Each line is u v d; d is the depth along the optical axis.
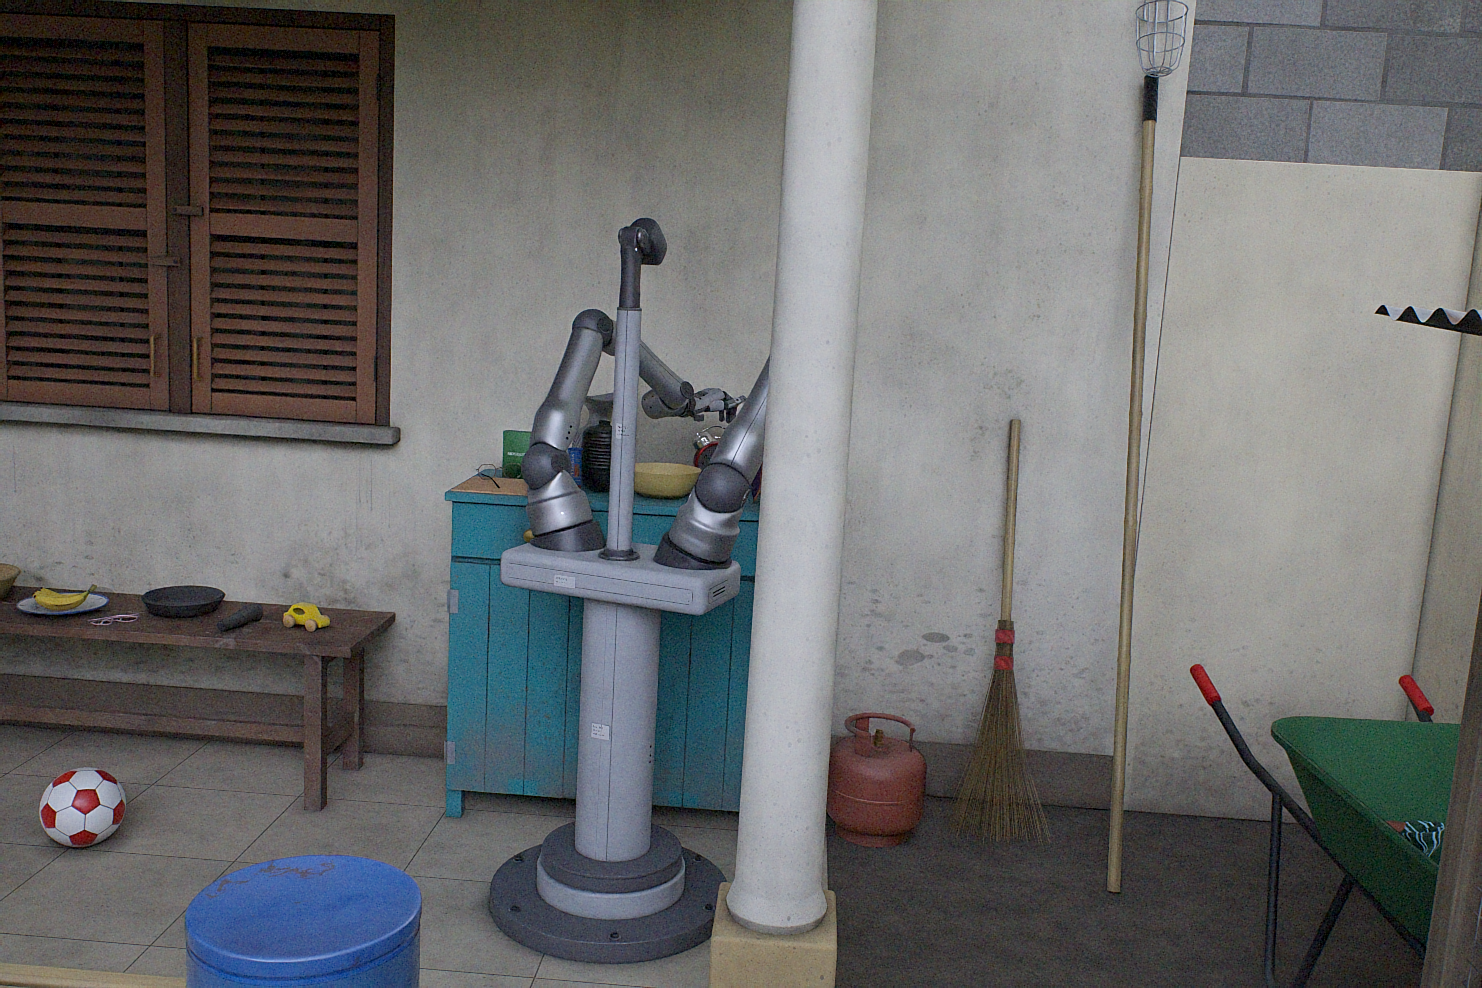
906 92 3.472
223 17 3.547
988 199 3.504
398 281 3.632
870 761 3.381
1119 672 3.277
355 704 3.682
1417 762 2.798
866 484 3.647
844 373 2.192
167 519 3.783
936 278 3.545
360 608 3.792
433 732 3.832
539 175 3.563
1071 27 3.422
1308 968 2.678
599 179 3.555
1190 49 3.413
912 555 3.672
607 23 3.488
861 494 3.653
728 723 3.339
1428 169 3.545
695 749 3.355
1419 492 3.562
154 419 3.660
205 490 3.762
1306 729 2.811
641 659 2.862
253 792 3.529
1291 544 3.605
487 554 3.304
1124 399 3.568
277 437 3.725
